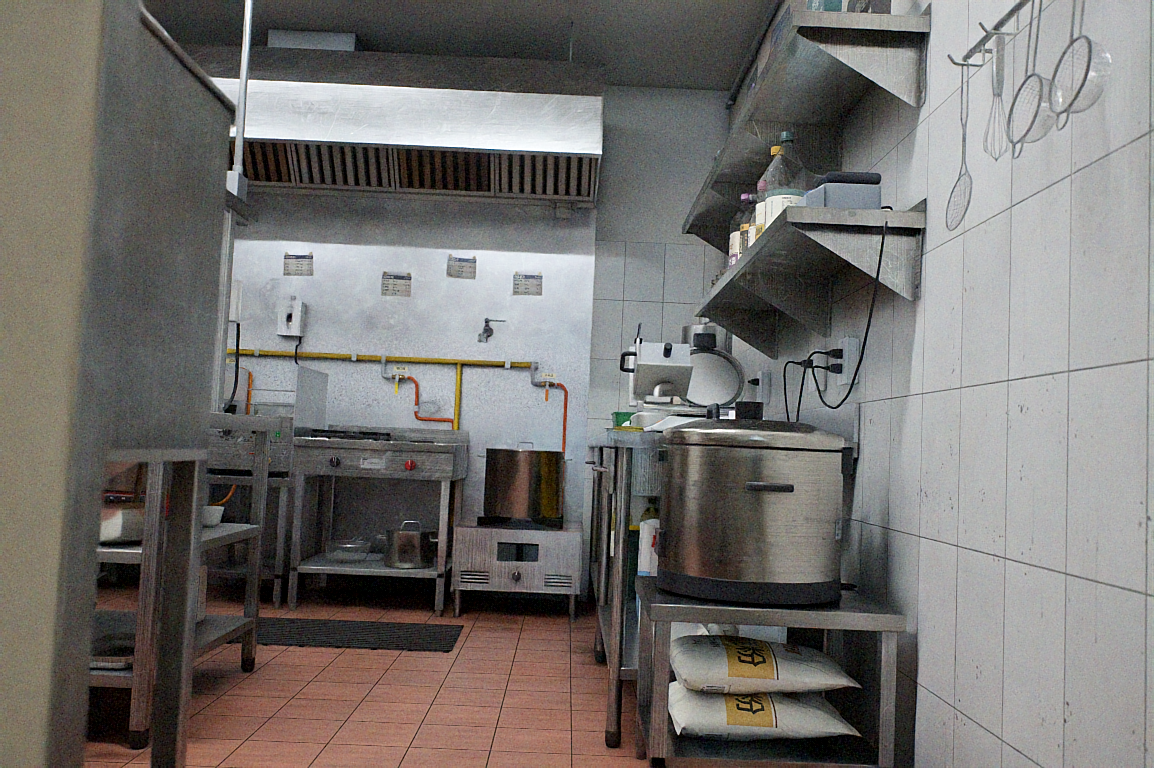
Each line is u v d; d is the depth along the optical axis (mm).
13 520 541
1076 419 1426
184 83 1012
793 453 2045
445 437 4774
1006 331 1670
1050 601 1477
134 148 906
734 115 4782
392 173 4715
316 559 4430
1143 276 1274
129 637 2587
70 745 611
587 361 4859
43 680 580
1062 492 1456
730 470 2050
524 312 4871
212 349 1125
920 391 2067
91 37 602
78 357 603
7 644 541
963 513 1815
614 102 4946
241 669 3094
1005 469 1649
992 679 1662
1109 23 1385
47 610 581
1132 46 1324
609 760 2357
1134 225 1300
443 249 4887
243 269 4871
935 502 1954
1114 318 1338
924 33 2130
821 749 2089
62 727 600
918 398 2077
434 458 4193
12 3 518
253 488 3095
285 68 4056
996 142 1745
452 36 4441
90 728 2422
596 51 4535
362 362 4848
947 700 1849
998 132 1738
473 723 2615
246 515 4734
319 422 4677
